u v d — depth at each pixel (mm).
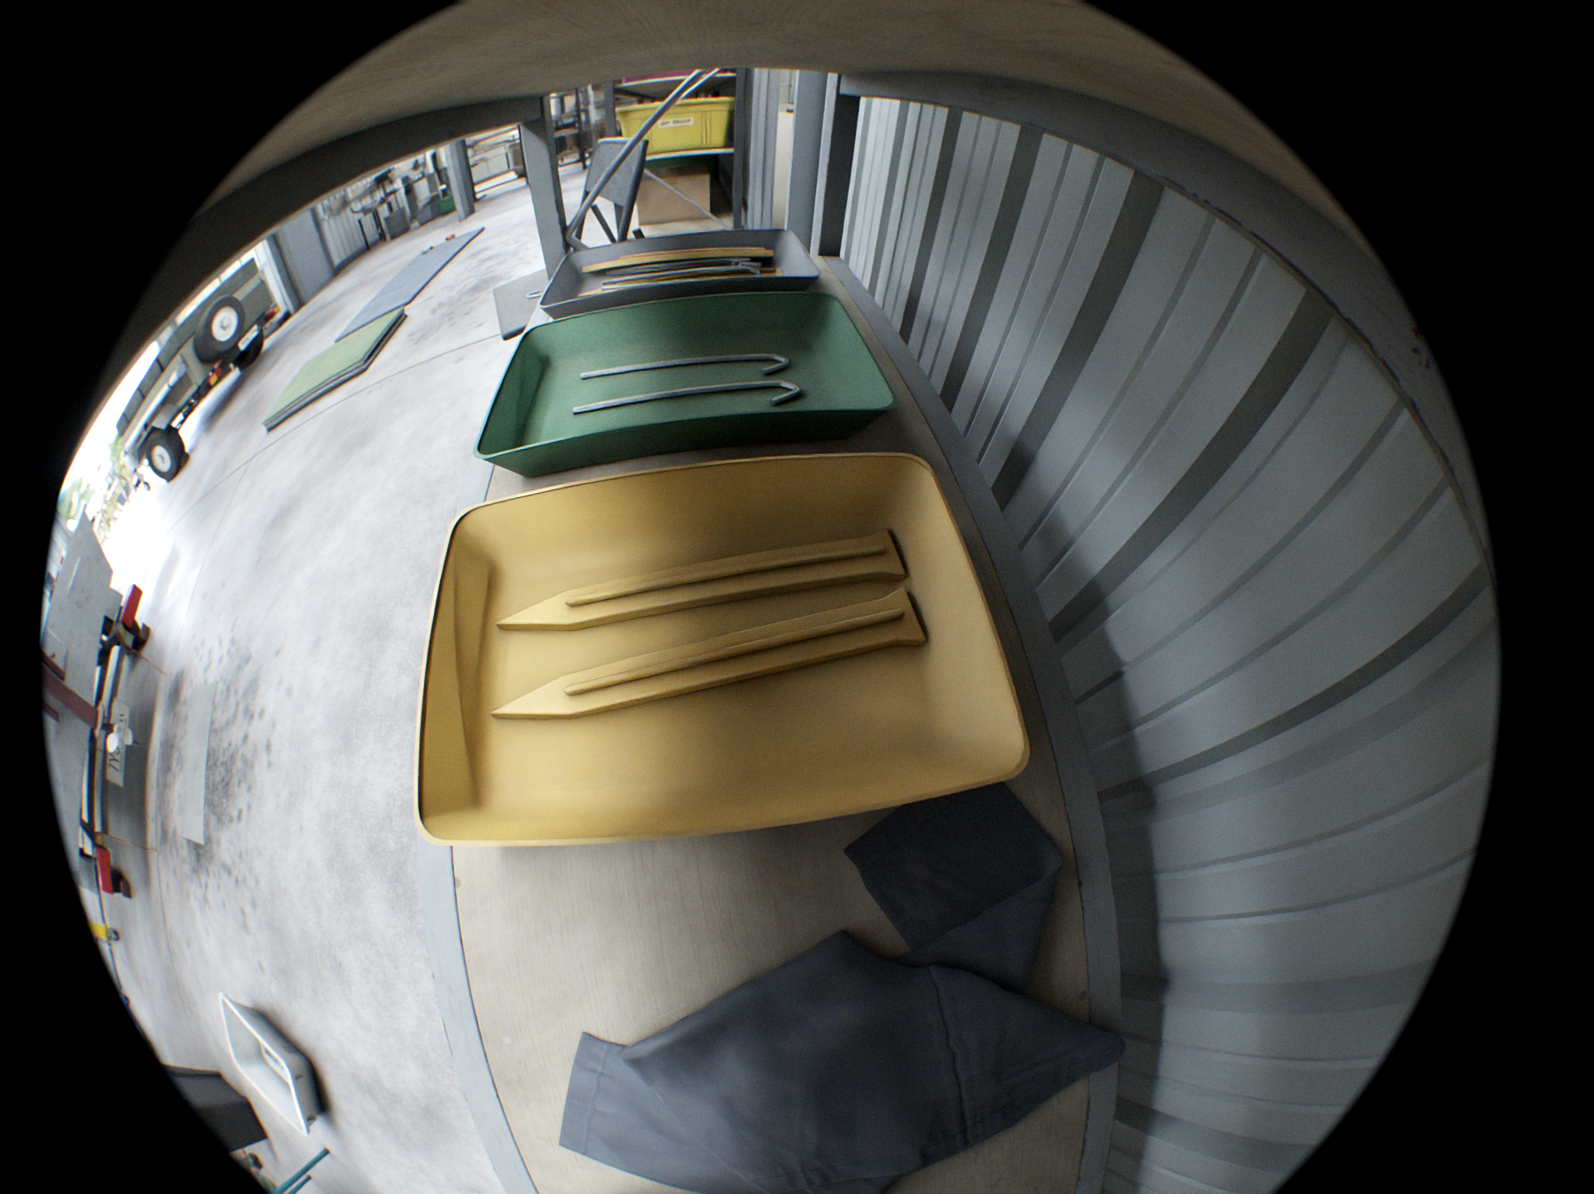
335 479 1206
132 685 761
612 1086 217
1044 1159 181
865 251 725
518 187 3675
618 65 159
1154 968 310
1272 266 82
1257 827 204
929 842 292
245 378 2038
